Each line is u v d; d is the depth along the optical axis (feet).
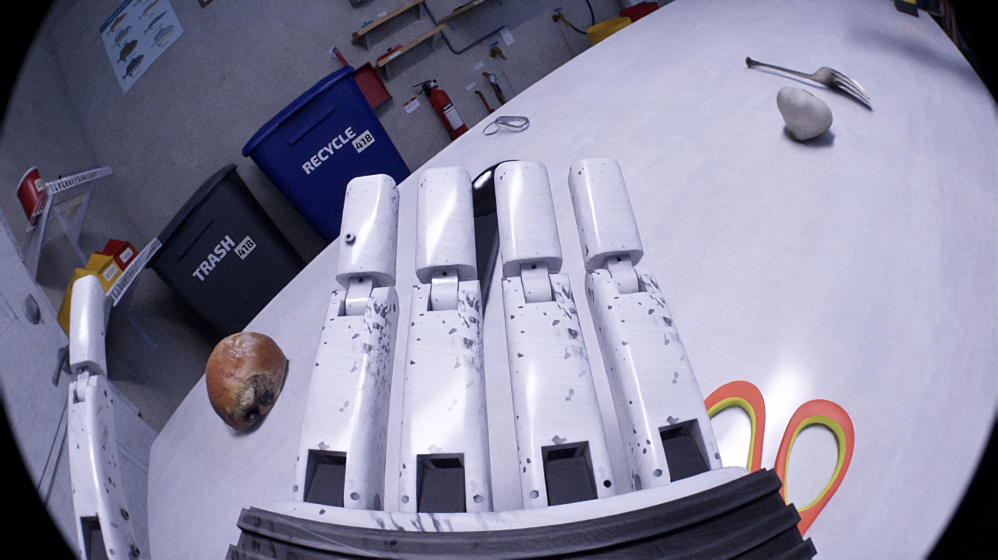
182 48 3.771
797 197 0.604
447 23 6.383
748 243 0.605
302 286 1.448
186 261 3.381
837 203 0.535
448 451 0.187
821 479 0.282
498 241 0.959
